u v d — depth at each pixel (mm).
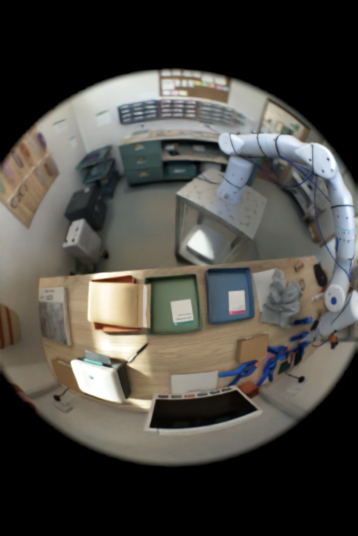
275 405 164
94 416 198
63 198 1092
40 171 497
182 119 999
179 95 492
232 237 1615
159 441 123
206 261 1327
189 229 1639
